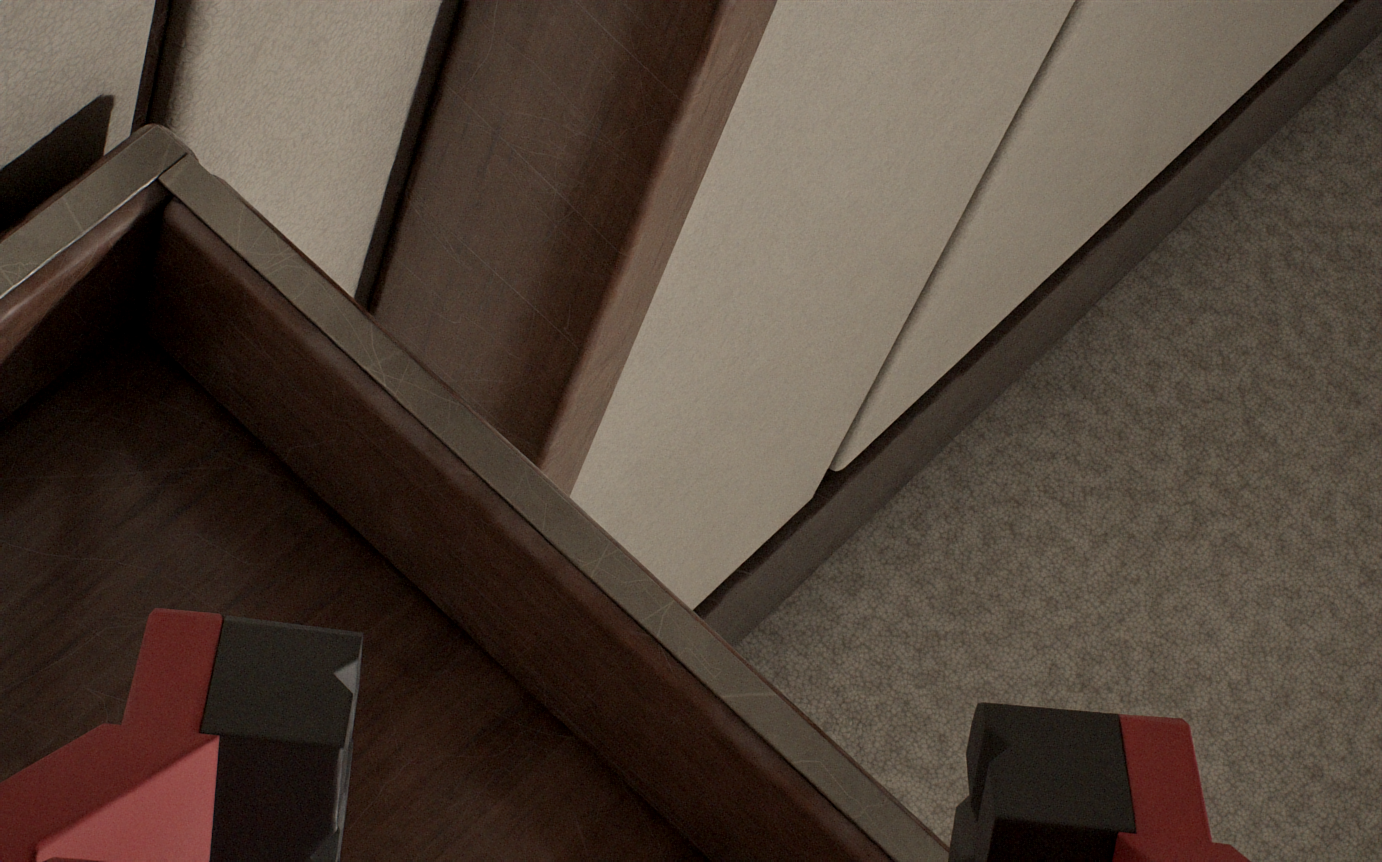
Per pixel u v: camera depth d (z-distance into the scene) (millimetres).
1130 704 1785
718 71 800
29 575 718
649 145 820
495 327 906
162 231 715
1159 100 1640
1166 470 1850
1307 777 1788
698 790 704
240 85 770
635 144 823
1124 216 1777
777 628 1763
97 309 725
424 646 729
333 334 702
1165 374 1876
